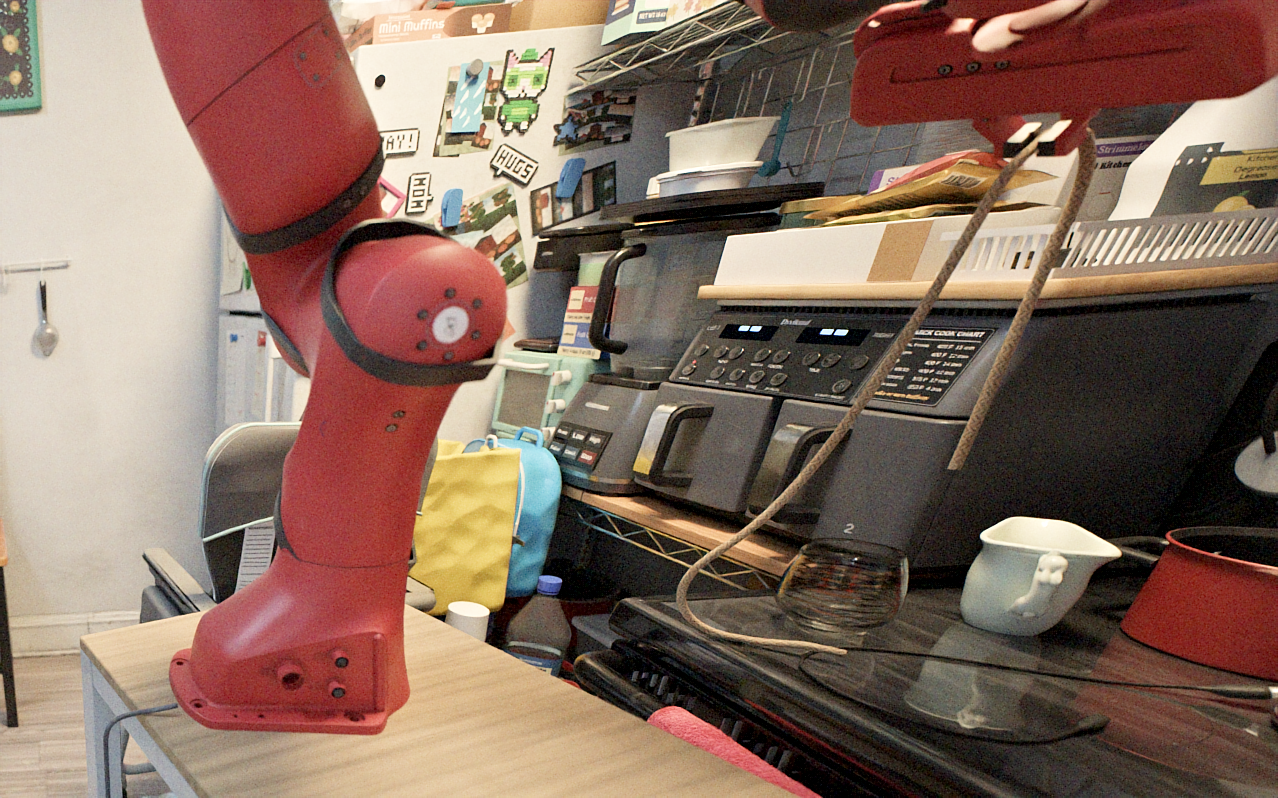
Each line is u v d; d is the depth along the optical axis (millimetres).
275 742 591
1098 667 648
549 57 1319
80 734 2219
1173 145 676
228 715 618
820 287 869
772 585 1178
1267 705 582
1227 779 510
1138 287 672
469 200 1418
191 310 2246
